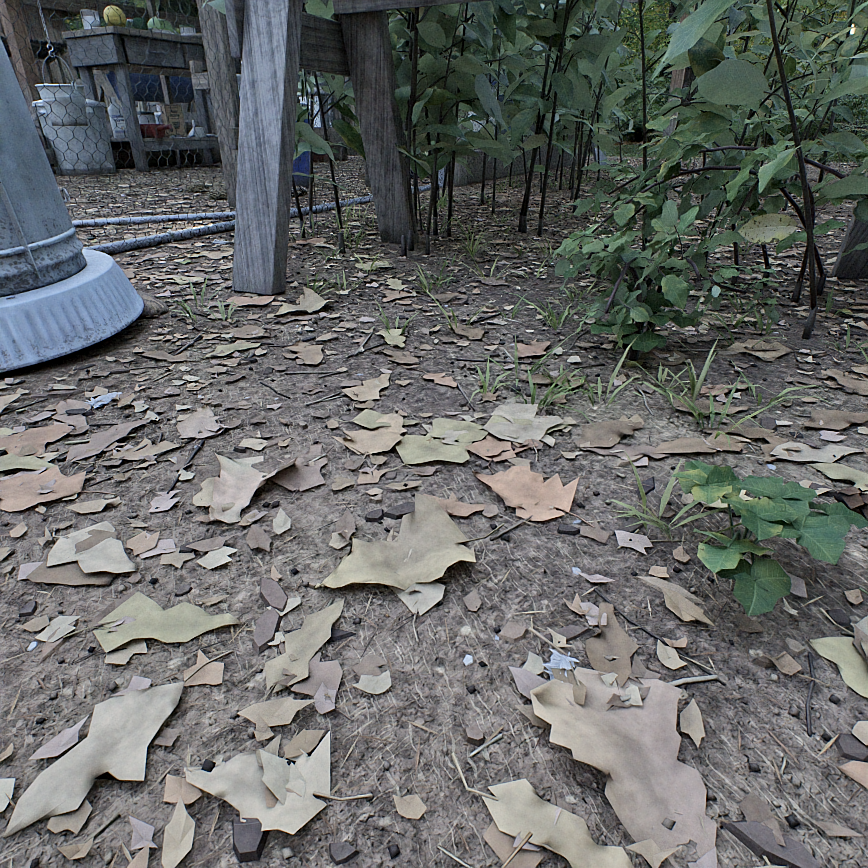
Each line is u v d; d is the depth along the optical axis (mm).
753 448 541
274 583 381
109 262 835
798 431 570
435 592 372
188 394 661
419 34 1295
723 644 337
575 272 758
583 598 371
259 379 700
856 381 666
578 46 1404
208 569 400
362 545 401
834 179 3075
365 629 350
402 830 250
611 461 523
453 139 1357
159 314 919
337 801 261
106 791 266
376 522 445
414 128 1277
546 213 1994
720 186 1007
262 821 250
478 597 371
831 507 372
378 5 1119
